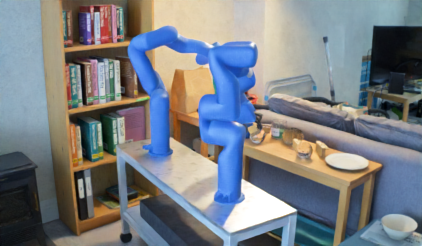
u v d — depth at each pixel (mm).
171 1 3059
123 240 2561
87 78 2489
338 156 2098
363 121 2246
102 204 2860
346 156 2097
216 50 1604
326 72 3877
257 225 1604
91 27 2445
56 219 2829
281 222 1670
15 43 2434
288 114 2606
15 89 2496
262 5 3222
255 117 2084
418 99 4466
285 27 3397
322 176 1993
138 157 2241
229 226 1586
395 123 2118
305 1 3487
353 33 4037
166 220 2195
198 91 3123
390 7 5318
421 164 1906
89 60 2501
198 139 3393
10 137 2537
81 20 2461
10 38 2408
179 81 3145
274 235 2289
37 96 2595
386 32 4379
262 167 2693
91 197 2656
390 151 2036
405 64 4668
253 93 3463
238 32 3463
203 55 2243
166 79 3184
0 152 2515
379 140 2172
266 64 3347
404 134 2066
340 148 2235
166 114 2219
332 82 3784
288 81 3510
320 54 3764
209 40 3358
